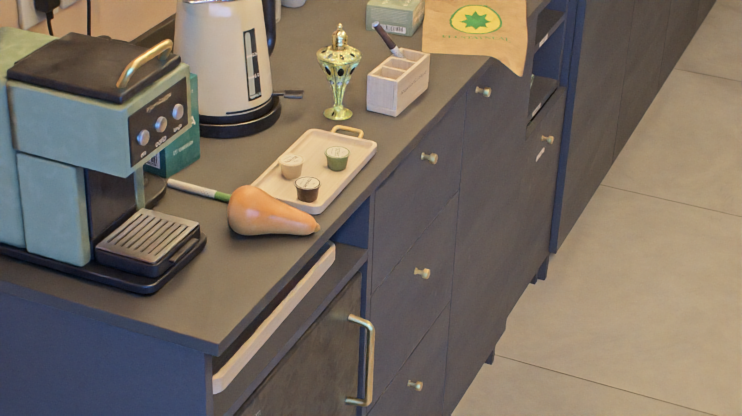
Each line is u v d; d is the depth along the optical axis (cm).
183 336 162.3
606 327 323.3
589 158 345.5
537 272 337.9
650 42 386.1
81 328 169.6
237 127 205.4
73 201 165.2
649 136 411.2
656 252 353.4
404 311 232.1
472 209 256.2
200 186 193.1
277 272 174.4
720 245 357.5
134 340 166.7
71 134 160.2
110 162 159.7
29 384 178.6
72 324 169.9
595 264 347.5
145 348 166.5
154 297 168.6
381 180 199.3
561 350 314.7
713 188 384.2
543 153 305.4
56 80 158.7
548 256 337.6
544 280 340.1
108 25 215.4
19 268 173.3
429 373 255.7
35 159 164.6
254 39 202.9
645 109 404.5
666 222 367.0
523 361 310.6
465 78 227.5
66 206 166.0
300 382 195.2
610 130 362.3
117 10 216.8
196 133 197.5
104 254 169.5
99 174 168.1
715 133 414.4
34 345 174.7
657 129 415.5
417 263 232.5
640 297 334.9
